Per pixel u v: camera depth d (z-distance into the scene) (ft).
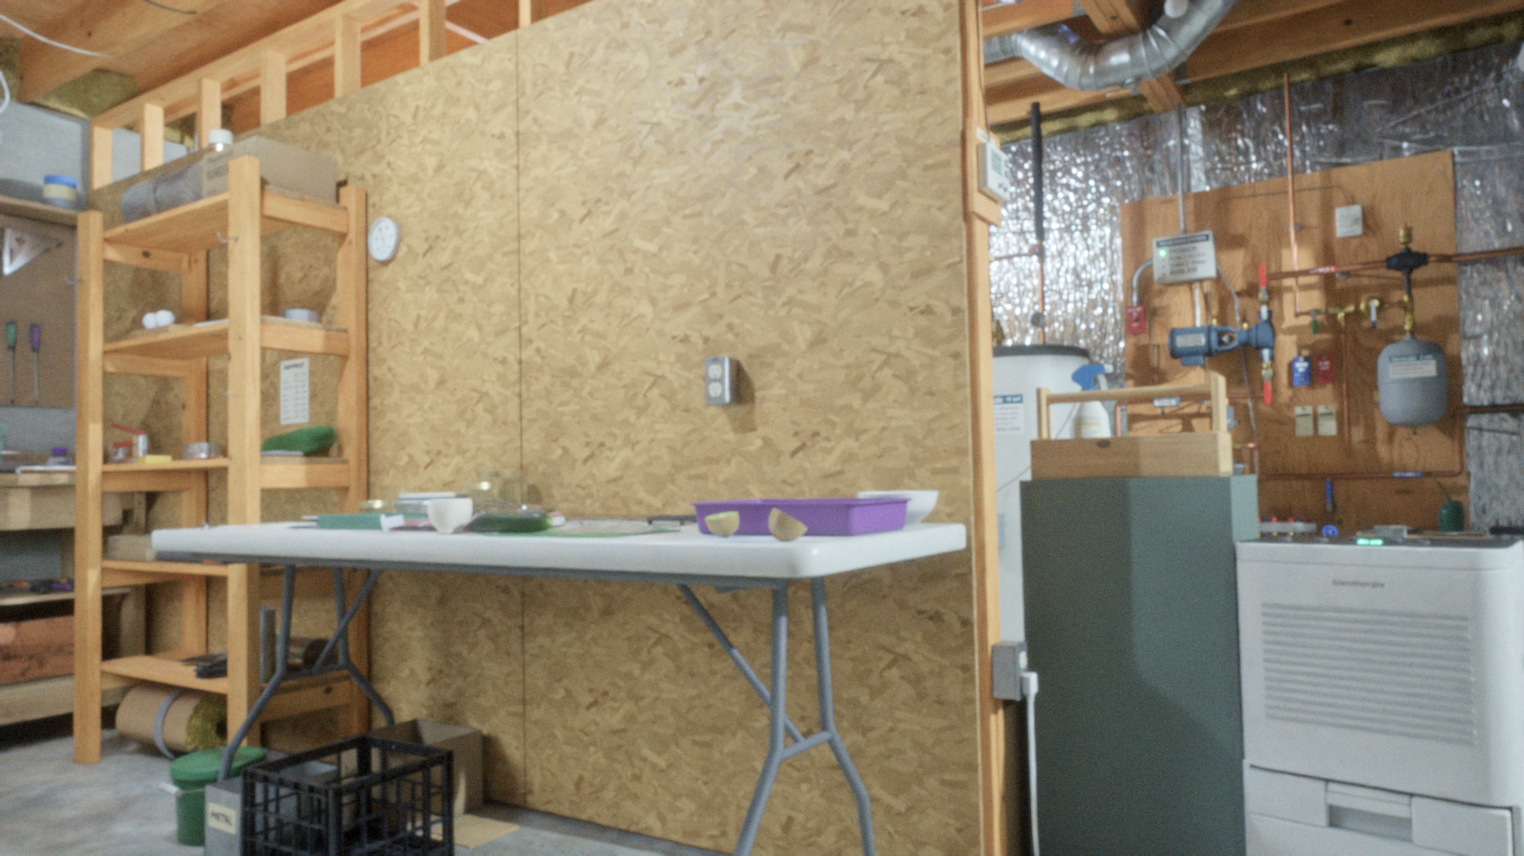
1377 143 11.864
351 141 9.702
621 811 7.627
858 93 6.639
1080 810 6.360
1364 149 11.936
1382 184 11.767
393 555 6.006
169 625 11.388
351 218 9.404
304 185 9.149
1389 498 11.657
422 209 9.089
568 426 8.024
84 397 10.048
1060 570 6.465
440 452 8.876
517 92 8.450
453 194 8.859
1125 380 13.397
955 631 6.178
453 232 8.847
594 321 7.895
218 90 11.498
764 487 6.978
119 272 12.236
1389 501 11.657
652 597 7.508
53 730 11.333
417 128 9.155
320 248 9.944
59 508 10.667
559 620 8.030
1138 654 6.188
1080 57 10.870
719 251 7.238
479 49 8.713
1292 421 12.228
